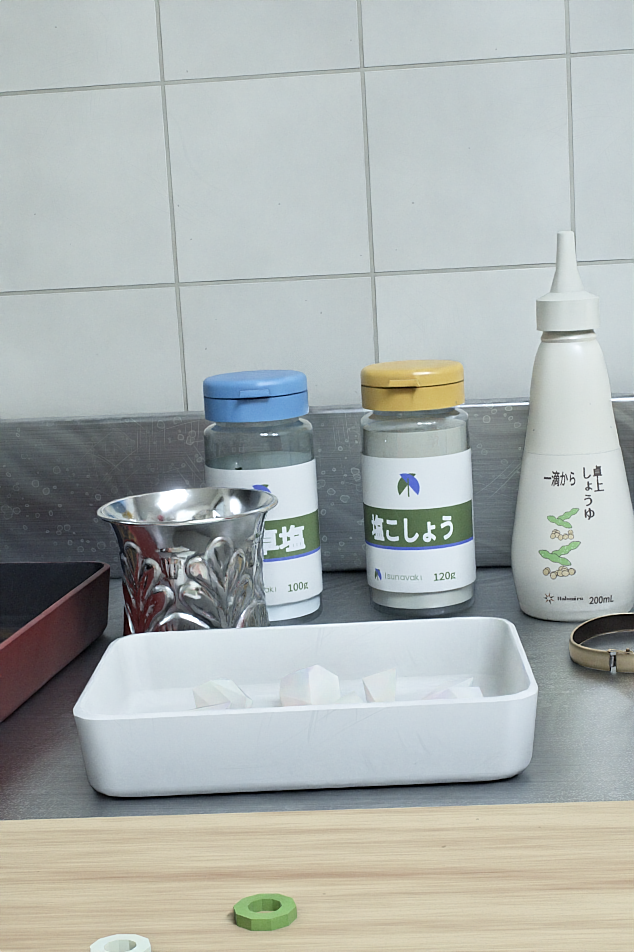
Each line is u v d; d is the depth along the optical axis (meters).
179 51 0.771
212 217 0.784
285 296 0.787
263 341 0.792
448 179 0.768
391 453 0.692
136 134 0.781
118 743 0.492
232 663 0.585
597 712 0.559
